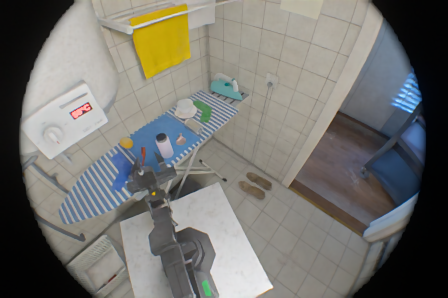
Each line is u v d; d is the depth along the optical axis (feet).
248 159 6.464
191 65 4.414
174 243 1.321
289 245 4.727
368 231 4.606
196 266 1.869
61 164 3.033
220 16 3.672
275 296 3.932
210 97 4.287
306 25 2.713
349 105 7.725
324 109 3.378
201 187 5.879
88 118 1.491
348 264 4.290
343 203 5.466
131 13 2.706
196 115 3.870
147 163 3.065
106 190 2.724
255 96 4.434
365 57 2.387
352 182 5.947
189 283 1.123
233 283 1.948
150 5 2.655
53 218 3.320
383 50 5.534
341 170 6.275
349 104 7.699
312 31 2.711
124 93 3.416
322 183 5.954
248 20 3.328
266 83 3.949
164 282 1.938
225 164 6.458
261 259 4.516
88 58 1.384
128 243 2.211
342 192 5.717
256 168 6.354
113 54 2.859
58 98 1.218
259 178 6.043
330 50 2.705
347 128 7.674
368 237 4.521
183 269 1.192
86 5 1.245
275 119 4.449
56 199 3.229
